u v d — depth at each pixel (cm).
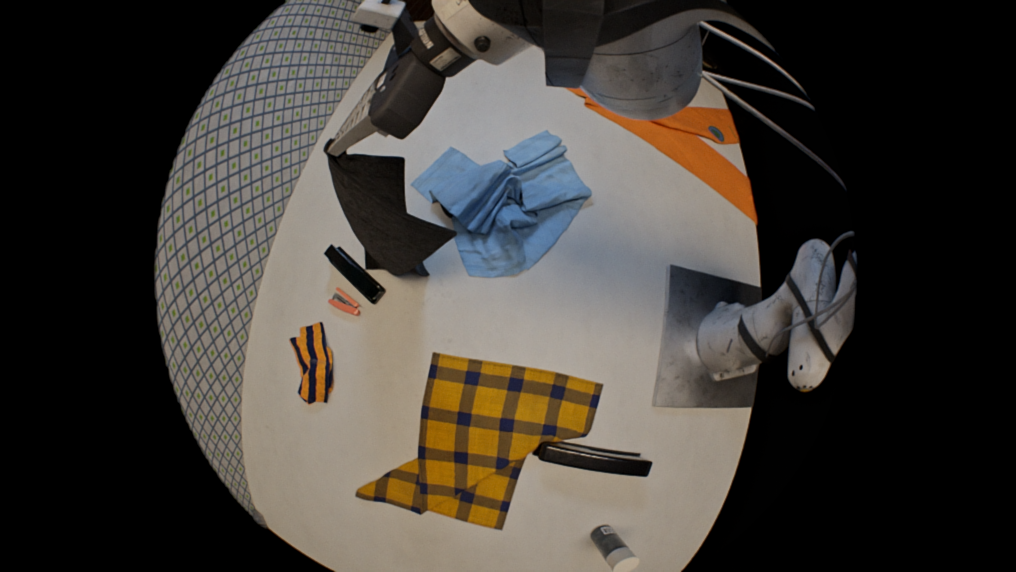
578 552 53.4
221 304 53.5
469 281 70.5
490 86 86.4
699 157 81.9
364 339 66.4
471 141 80.4
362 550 51.1
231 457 48.5
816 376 27.4
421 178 76.9
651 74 12.1
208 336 48.3
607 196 76.9
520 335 67.6
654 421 62.7
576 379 65.2
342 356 65.2
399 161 34.0
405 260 53.2
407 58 21.6
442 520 55.8
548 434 58.7
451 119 82.5
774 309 42.8
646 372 65.8
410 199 75.5
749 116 111.2
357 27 74.8
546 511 57.0
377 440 60.5
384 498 56.2
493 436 61.2
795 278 37.8
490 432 61.2
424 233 46.0
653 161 80.6
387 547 52.3
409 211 74.7
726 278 70.2
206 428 40.4
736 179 80.7
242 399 60.2
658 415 63.1
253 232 63.0
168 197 27.2
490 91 85.8
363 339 66.4
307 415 60.9
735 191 79.4
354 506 55.3
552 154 76.1
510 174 74.0
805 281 34.6
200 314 45.4
